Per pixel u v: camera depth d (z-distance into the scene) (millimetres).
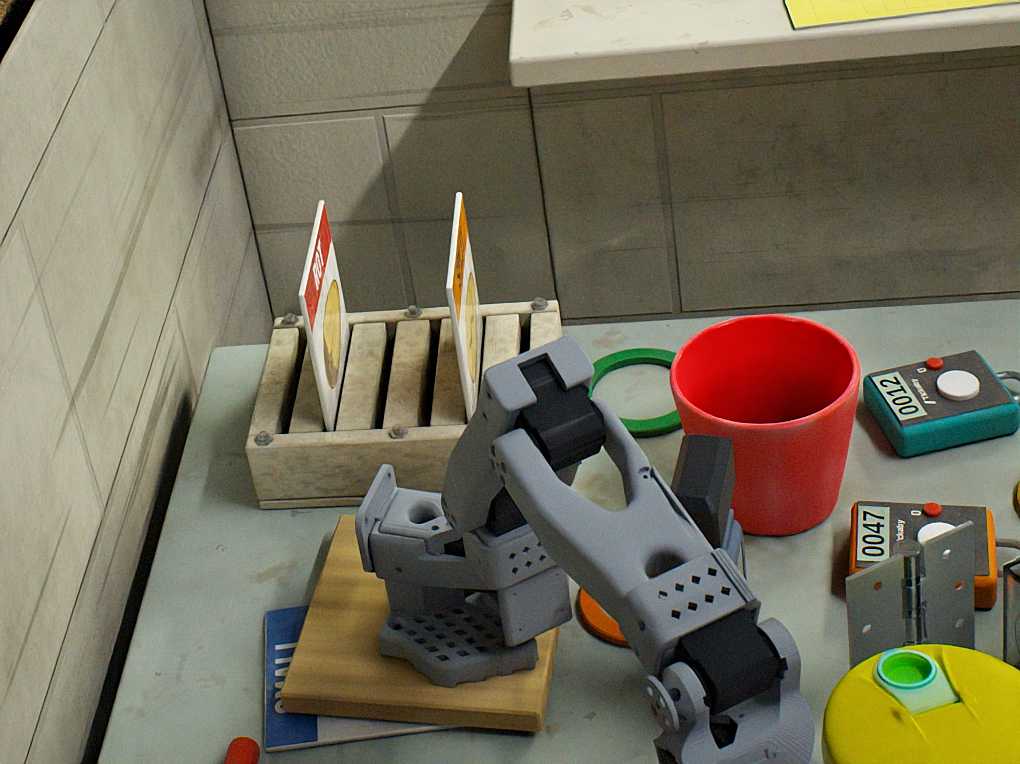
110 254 1229
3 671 985
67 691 1077
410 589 1055
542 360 897
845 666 1026
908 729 870
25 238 1075
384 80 1545
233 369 1350
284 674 1082
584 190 1573
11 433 1027
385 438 1174
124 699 1090
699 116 1526
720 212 1567
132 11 1329
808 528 1117
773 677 790
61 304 1126
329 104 1562
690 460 949
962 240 1553
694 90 1515
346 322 1274
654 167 1554
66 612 1087
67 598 1091
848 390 1077
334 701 1041
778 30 1315
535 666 1035
